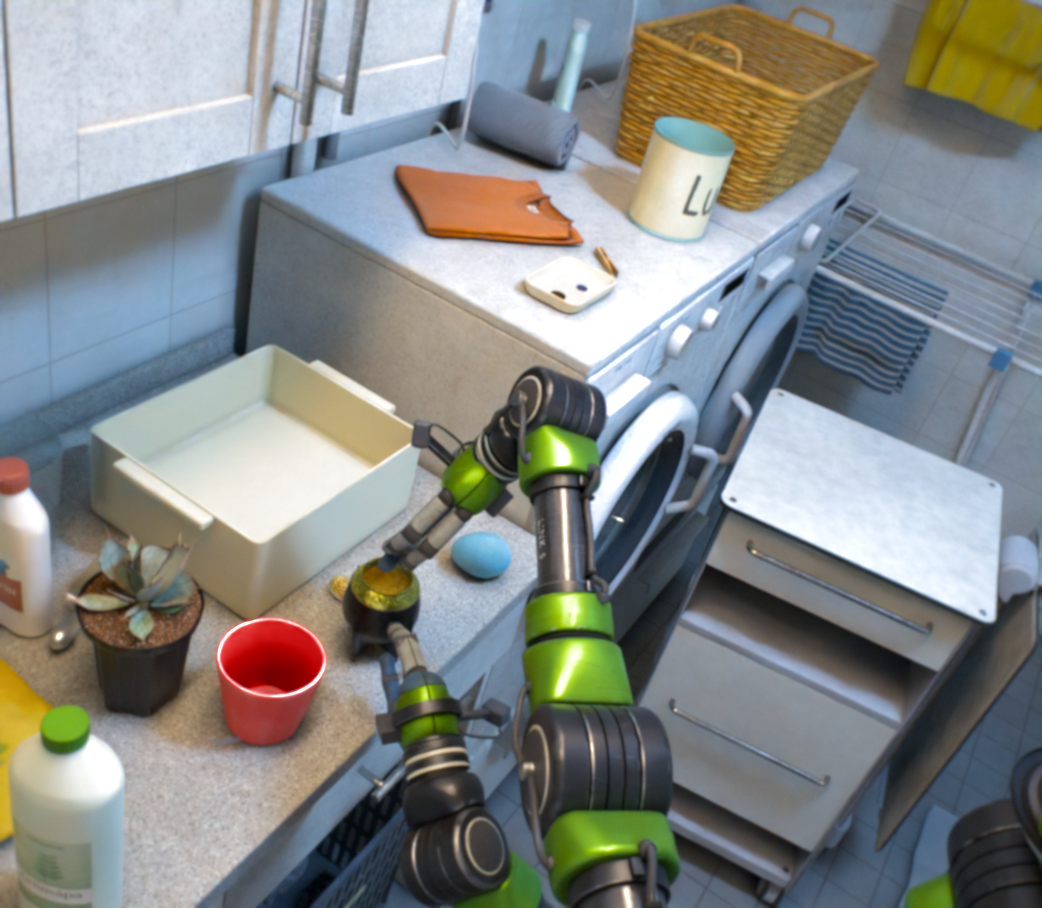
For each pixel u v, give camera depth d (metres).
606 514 1.562
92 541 1.257
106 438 1.255
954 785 2.525
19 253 1.217
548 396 0.957
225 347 1.609
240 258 1.560
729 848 2.088
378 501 1.346
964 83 2.381
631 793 0.772
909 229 2.741
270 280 1.537
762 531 1.697
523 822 2.158
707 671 1.883
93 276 1.331
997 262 2.714
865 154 2.774
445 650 1.255
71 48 0.751
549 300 1.387
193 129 0.890
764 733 1.901
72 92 0.770
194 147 0.901
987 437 2.914
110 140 0.821
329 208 1.467
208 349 1.576
